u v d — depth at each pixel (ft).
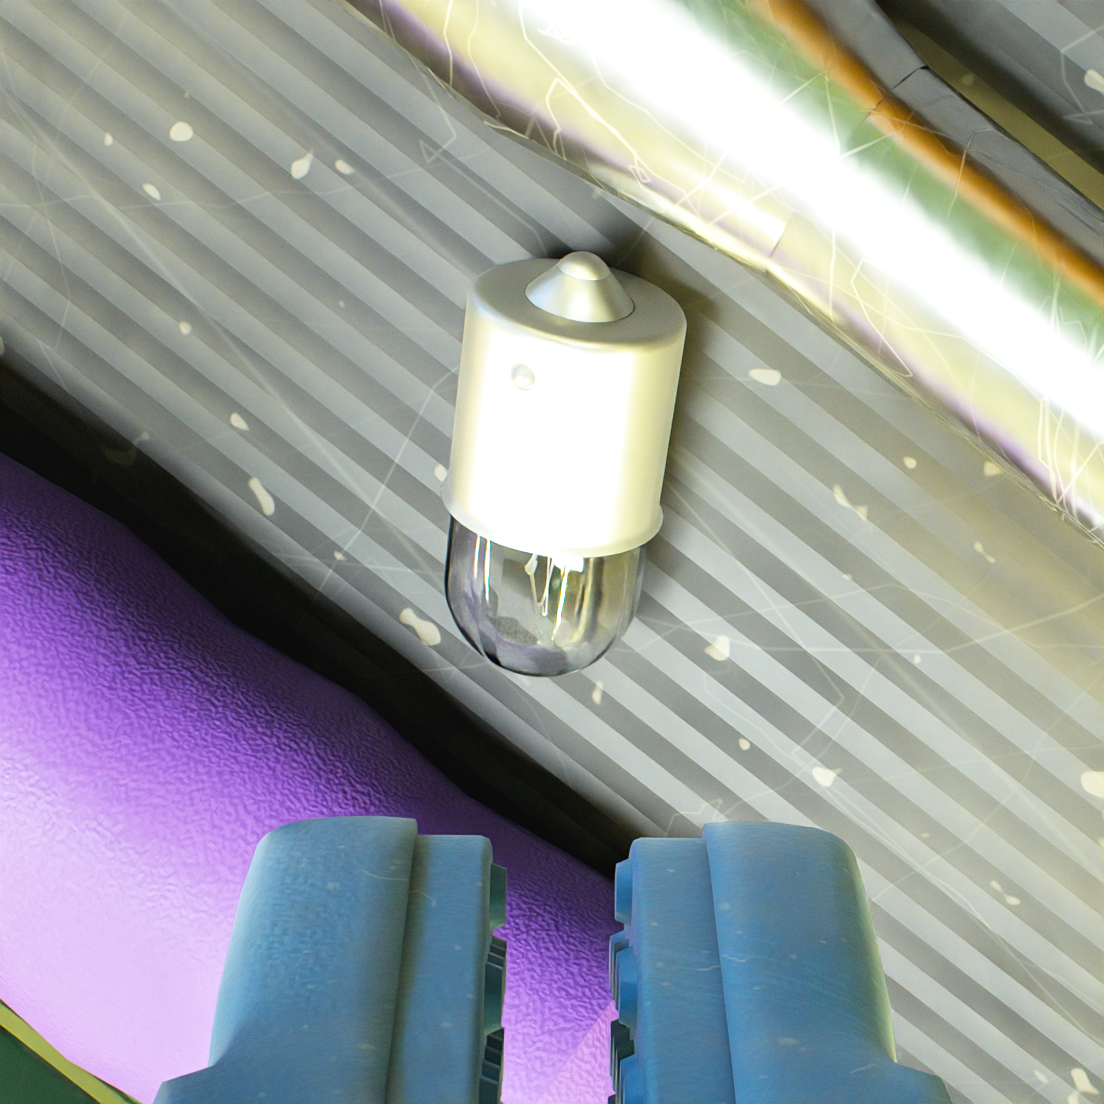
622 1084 0.320
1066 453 0.489
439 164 0.582
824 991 0.321
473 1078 0.296
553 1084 0.574
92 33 0.594
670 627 0.620
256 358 0.622
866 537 0.592
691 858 0.351
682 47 0.469
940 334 0.485
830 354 0.574
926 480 0.581
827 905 0.342
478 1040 0.305
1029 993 0.637
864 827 0.630
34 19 0.598
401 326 0.605
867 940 0.340
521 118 0.489
